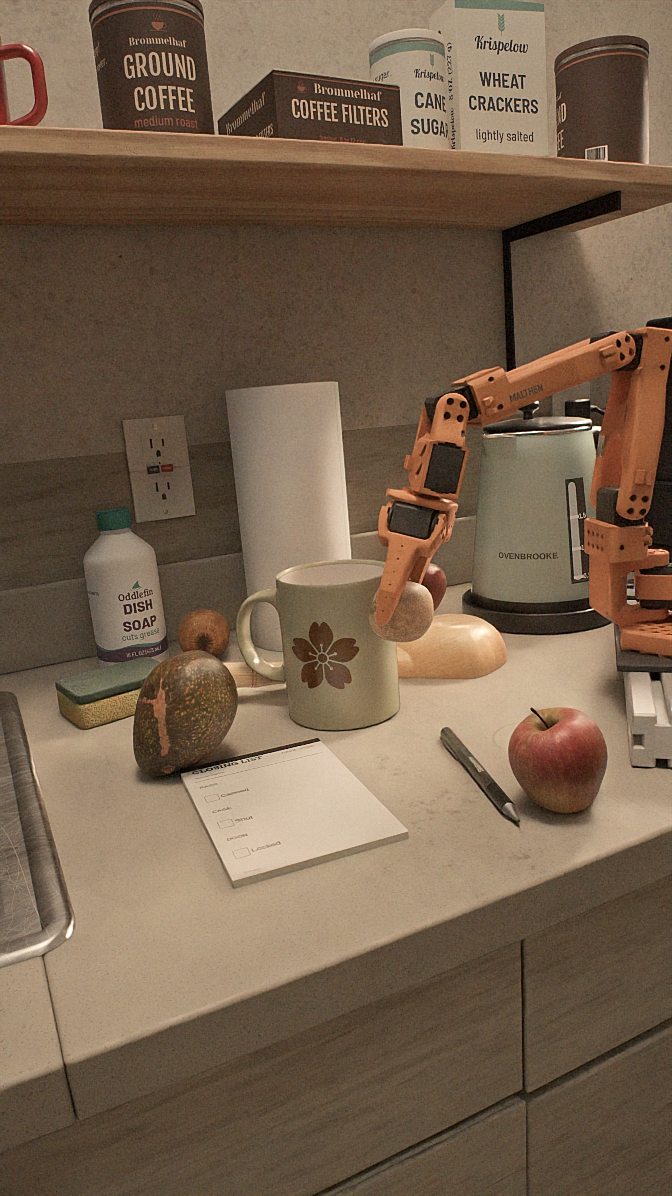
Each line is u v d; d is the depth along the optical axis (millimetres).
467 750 578
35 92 643
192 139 644
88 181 677
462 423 579
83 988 378
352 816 508
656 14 1087
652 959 524
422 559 637
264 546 848
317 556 849
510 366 1084
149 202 764
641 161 878
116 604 813
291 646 653
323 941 399
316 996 385
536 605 862
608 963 505
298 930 409
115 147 621
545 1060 498
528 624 858
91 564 809
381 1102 444
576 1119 524
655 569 651
